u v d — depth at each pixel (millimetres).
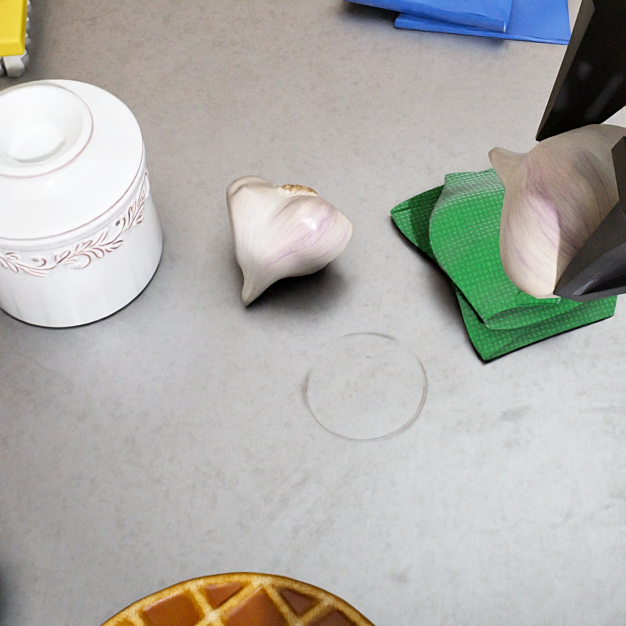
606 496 660
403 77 828
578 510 655
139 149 679
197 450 671
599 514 654
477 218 727
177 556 637
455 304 727
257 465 667
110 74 825
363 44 844
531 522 651
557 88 449
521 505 656
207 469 665
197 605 583
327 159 787
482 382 698
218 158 786
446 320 720
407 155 790
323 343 710
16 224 648
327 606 584
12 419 680
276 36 847
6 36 788
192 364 701
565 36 851
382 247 749
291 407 687
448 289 733
